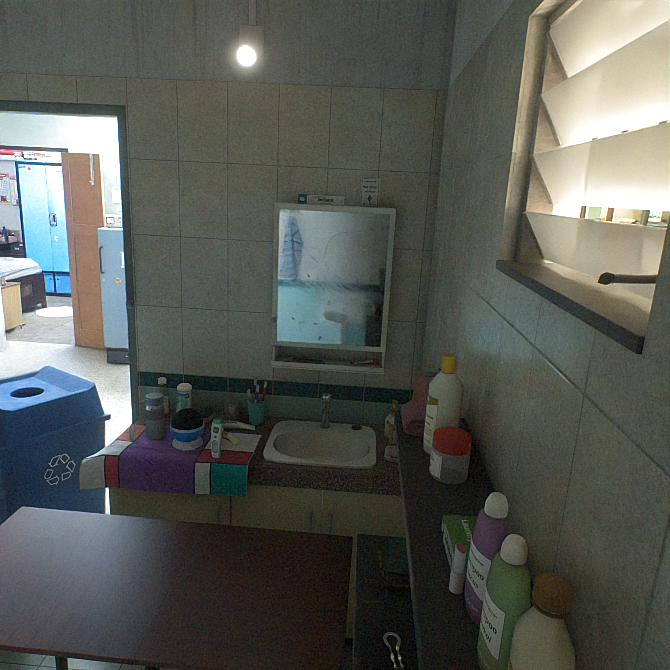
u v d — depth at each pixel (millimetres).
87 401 2531
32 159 7982
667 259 477
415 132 2106
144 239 2279
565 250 880
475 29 1563
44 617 1317
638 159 628
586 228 740
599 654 556
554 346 742
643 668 474
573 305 671
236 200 2215
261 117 2129
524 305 892
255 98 2113
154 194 2230
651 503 477
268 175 2182
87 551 1558
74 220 5635
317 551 1605
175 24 2072
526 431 840
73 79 2139
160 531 1663
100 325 5852
